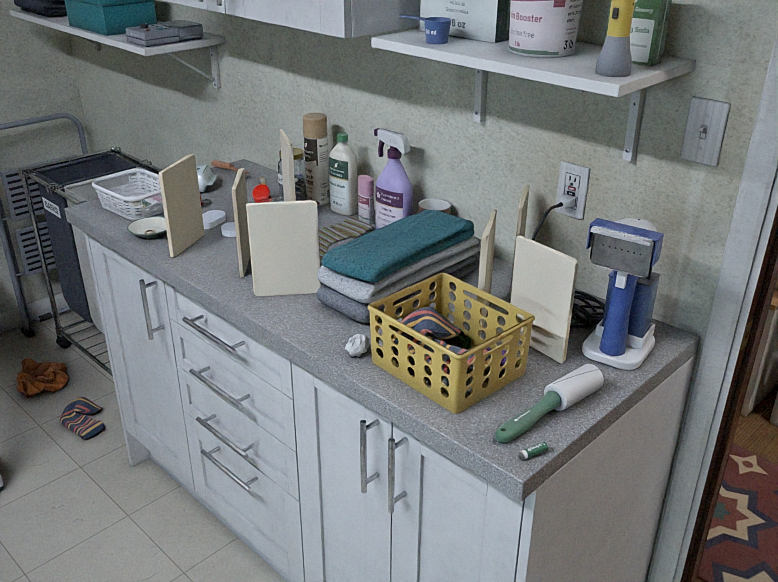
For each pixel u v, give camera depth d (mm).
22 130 3046
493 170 1770
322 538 1764
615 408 1324
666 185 1484
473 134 1776
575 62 1344
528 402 1330
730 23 1307
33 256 3119
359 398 1389
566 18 1348
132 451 2502
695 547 1773
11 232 3149
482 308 1497
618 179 1552
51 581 2123
